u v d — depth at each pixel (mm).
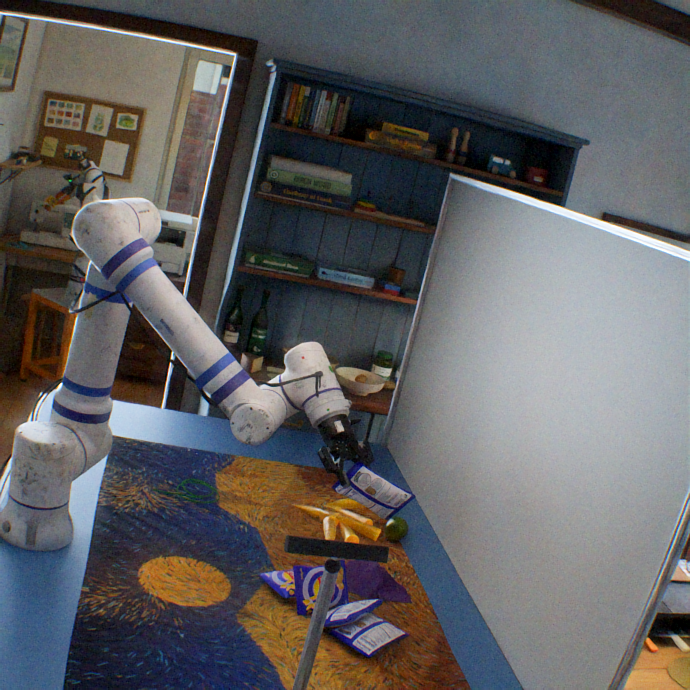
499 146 3713
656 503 1591
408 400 3233
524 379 2290
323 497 2787
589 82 3715
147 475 2633
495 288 2601
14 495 2039
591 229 2058
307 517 2613
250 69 3441
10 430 4485
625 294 1852
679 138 3863
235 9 3376
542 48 3636
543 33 3618
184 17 3350
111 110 5731
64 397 2162
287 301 3740
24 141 5690
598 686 1632
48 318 6059
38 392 5119
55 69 5593
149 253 1953
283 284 3717
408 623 2137
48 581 1930
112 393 5421
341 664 1896
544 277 2278
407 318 3856
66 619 1804
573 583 1831
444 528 2642
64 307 4942
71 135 5729
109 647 1748
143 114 5774
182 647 1819
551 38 3630
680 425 1565
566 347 2087
